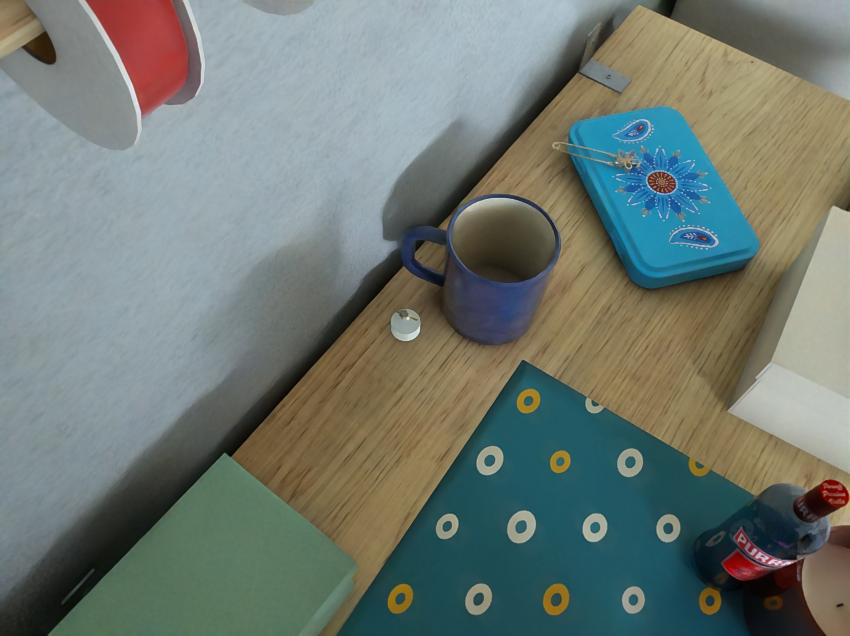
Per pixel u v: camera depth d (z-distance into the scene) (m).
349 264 0.575
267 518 0.439
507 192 0.671
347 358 0.579
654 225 0.627
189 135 0.342
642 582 0.503
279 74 0.374
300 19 0.365
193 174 0.360
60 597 0.474
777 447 0.557
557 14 0.668
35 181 0.284
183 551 0.428
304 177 0.448
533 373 0.579
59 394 0.364
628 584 0.502
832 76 0.912
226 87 0.346
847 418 0.499
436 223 0.695
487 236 0.587
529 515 0.523
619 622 0.489
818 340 0.506
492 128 0.684
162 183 0.344
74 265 0.325
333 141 0.455
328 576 0.424
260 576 0.423
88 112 0.191
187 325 0.427
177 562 0.425
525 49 0.647
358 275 0.602
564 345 0.593
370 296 0.651
